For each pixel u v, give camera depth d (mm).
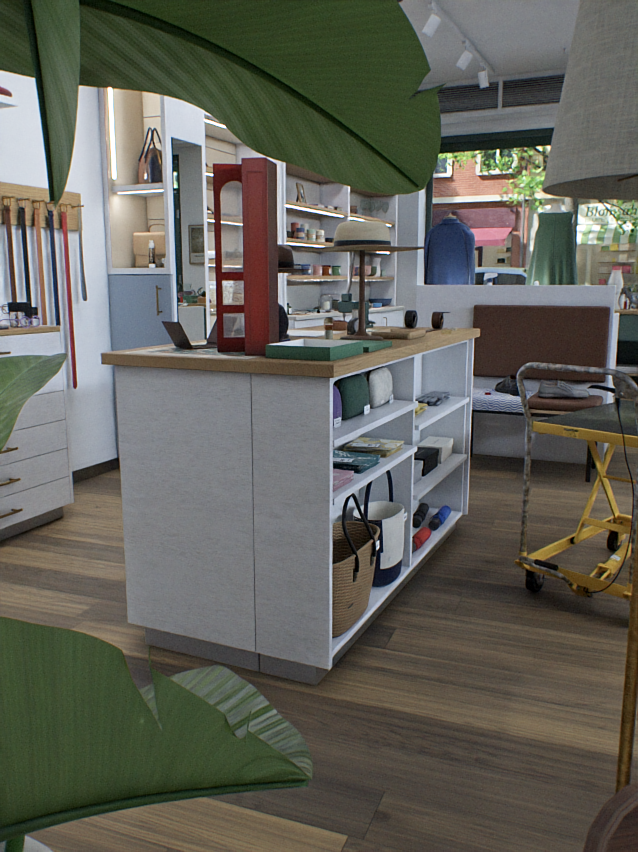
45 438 3451
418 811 1626
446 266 8141
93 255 4269
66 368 4145
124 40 495
